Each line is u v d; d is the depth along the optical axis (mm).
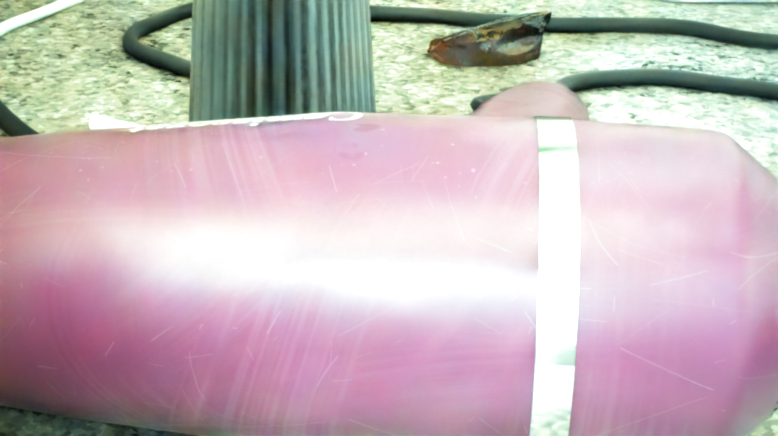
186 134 348
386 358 326
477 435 337
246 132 346
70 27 661
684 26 658
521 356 324
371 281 323
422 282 323
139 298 329
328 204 328
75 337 333
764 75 616
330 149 337
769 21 680
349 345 325
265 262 325
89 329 332
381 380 328
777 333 328
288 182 332
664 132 347
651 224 325
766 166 531
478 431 336
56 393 344
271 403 334
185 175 336
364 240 324
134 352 333
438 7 693
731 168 334
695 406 328
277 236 326
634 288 321
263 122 351
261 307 325
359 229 325
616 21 660
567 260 322
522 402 329
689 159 335
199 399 337
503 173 331
